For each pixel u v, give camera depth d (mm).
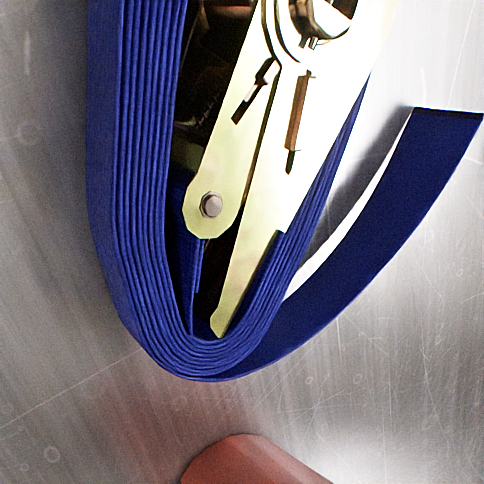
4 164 172
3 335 198
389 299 256
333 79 156
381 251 211
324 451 295
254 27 144
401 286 254
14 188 176
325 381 268
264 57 148
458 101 218
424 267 254
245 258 173
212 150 154
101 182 162
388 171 217
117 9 137
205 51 170
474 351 296
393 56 200
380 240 213
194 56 170
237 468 241
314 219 183
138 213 160
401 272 250
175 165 176
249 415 261
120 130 150
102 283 201
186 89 173
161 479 262
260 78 149
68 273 195
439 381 299
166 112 149
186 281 180
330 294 217
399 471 329
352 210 224
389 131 213
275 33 145
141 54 141
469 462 350
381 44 156
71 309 202
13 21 157
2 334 197
